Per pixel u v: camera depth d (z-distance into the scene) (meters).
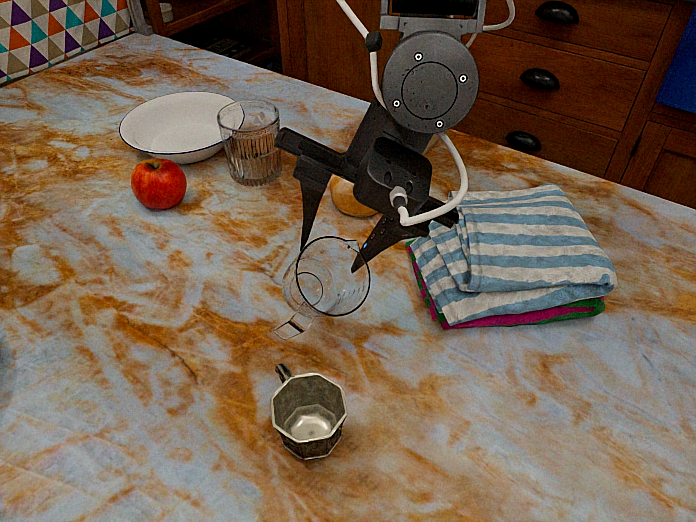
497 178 0.751
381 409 0.490
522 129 1.440
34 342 0.543
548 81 1.305
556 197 0.629
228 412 0.487
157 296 0.589
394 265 0.625
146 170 0.661
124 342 0.544
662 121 1.225
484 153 0.797
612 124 1.295
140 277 0.610
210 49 2.457
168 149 0.797
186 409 0.489
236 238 0.659
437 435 0.471
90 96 0.926
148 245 0.649
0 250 0.643
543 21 1.245
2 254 0.638
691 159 1.245
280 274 0.614
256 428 0.476
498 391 0.503
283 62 1.795
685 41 1.081
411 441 0.467
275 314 0.571
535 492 0.435
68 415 0.484
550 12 1.203
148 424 0.478
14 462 0.452
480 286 0.518
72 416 0.483
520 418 0.483
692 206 1.308
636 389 0.505
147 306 0.579
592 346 0.541
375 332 0.554
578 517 0.420
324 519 0.420
